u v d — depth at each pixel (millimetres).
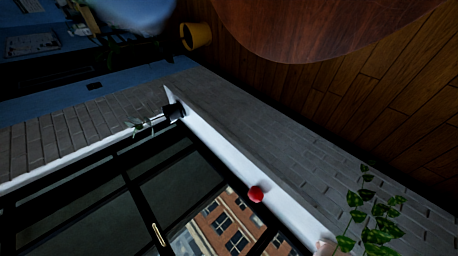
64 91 1477
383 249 492
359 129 1076
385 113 927
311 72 1128
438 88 735
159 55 2528
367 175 673
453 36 640
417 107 816
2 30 2580
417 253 722
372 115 980
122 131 1173
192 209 887
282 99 1436
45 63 2007
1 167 927
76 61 2192
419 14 244
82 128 1178
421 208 866
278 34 423
